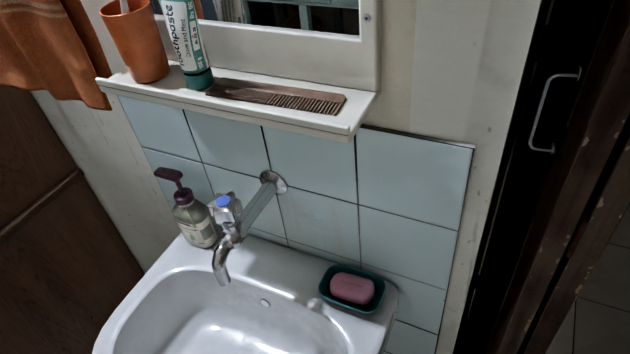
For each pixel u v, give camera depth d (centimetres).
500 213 110.1
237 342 85.1
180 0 48.2
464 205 58.0
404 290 76.1
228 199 60.1
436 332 80.5
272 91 52.2
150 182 93.9
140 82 57.9
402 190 60.2
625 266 164.2
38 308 104.2
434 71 47.3
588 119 47.0
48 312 106.9
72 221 107.1
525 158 87.8
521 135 94.7
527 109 91.9
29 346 104.4
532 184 76.4
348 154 60.3
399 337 88.0
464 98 47.8
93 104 67.7
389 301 72.7
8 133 88.7
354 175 62.6
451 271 68.3
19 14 61.6
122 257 124.9
